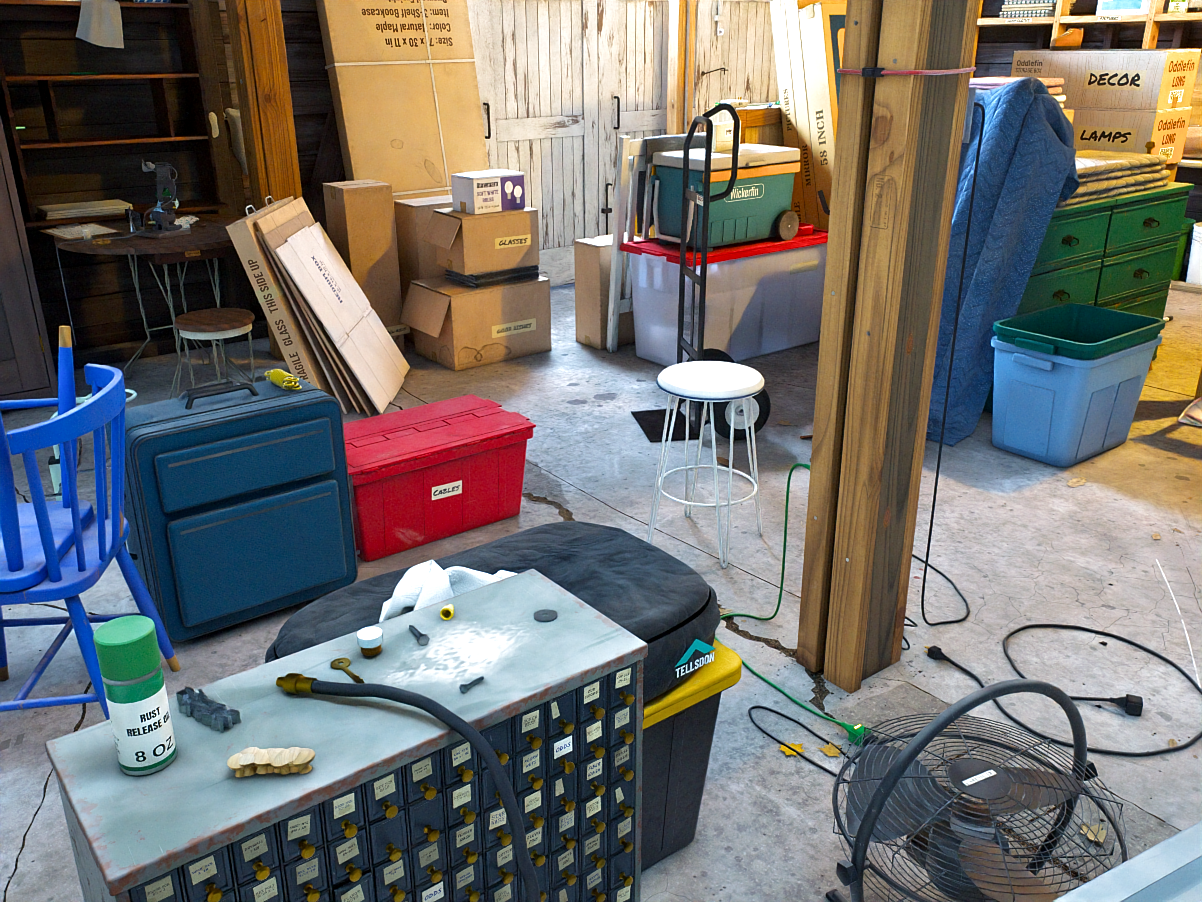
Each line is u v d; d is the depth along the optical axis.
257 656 2.764
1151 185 4.685
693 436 4.220
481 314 5.073
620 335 5.457
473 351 5.107
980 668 2.692
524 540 2.108
